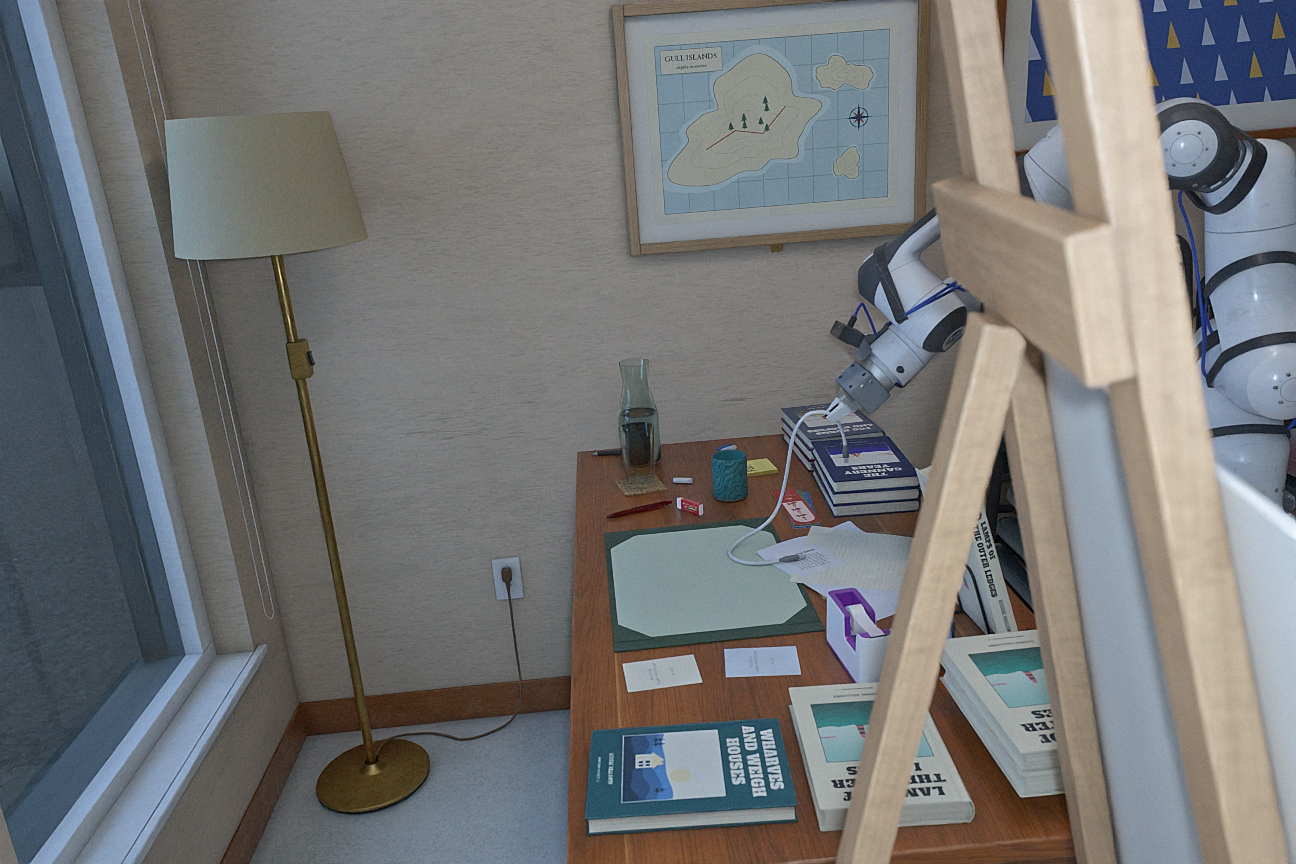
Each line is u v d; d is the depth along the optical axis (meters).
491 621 2.569
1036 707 1.132
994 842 1.059
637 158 2.222
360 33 2.116
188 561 2.218
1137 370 0.381
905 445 2.491
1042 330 0.431
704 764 1.174
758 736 1.218
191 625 2.232
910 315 1.495
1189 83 2.251
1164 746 0.564
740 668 1.409
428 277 2.284
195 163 1.836
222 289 2.263
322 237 1.911
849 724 1.221
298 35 2.110
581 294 2.319
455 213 2.243
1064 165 1.342
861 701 1.265
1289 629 0.360
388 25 2.115
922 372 2.434
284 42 2.113
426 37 2.127
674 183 2.244
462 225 2.253
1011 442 0.654
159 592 2.202
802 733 1.210
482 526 2.485
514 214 2.252
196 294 2.178
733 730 1.233
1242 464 1.386
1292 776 0.393
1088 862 0.779
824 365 2.412
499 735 2.571
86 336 1.945
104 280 1.987
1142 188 0.366
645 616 1.566
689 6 2.119
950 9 0.533
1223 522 0.390
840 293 2.359
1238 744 0.408
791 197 2.271
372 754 2.411
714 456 2.012
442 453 2.418
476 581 2.531
